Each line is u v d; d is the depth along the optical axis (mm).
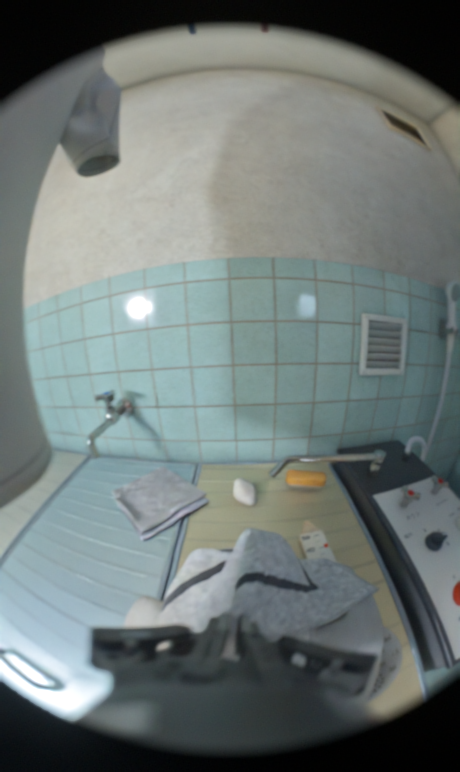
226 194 360
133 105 194
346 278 410
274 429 535
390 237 357
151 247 408
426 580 129
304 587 168
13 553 184
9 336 91
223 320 459
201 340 475
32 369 515
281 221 378
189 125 266
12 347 95
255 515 378
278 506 395
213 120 258
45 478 435
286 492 433
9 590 104
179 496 423
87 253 407
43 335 479
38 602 119
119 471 514
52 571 192
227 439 550
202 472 521
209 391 511
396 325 423
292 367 484
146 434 558
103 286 438
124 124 239
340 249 388
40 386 532
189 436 552
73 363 503
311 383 494
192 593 147
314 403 509
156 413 536
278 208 367
